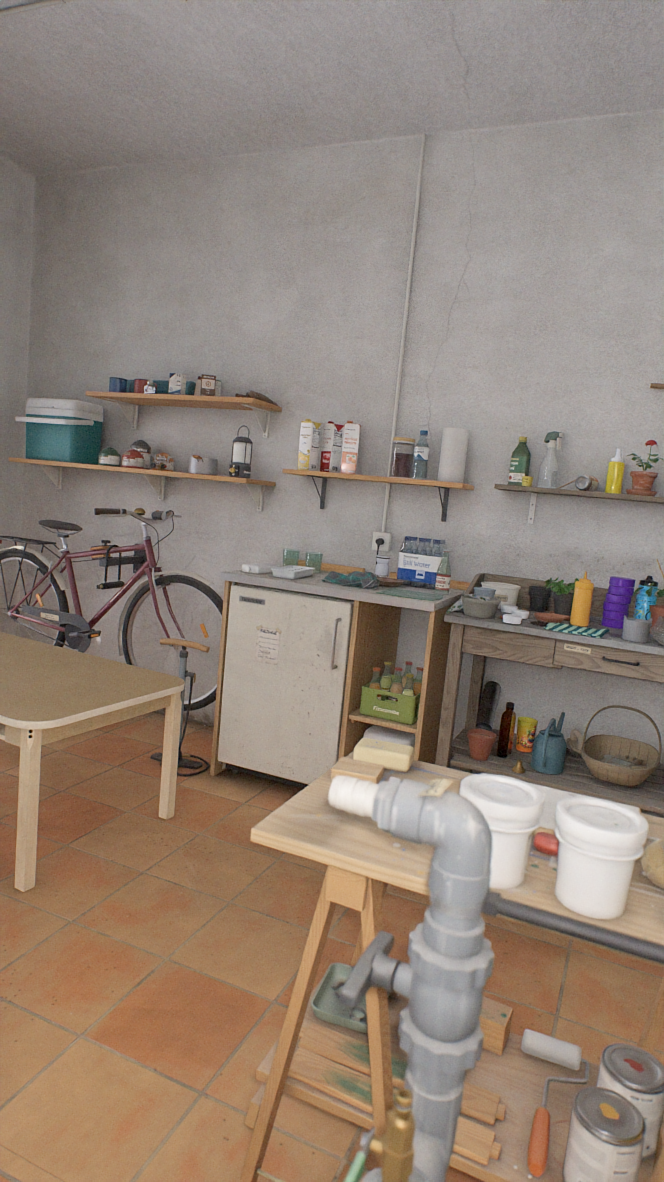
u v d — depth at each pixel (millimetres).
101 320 3973
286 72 2835
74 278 4021
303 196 3457
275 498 3643
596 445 3034
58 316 4087
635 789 2679
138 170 3804
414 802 754
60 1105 1475
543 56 2587
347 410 3456
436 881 750
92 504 4100
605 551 3053
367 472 3441
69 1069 1566
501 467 3194
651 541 2980
